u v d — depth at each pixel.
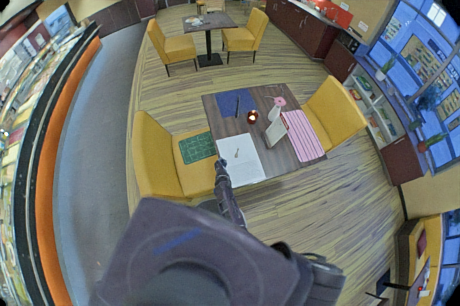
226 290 0.099
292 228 1.402
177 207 0.128
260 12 1.629
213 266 0.109
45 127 1.200
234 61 2.324
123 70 2.290
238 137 0.929
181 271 0.085
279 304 0.094
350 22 1.491
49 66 1.290
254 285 0.103
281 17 2.614
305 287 0.116
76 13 1.826
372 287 0.982
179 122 1.834
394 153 1.372
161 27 3.012
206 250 0.115
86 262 1.110
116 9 2.534
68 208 1.340
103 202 1.428
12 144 0.711
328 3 1.638
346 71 1.873
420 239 0.728
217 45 2.534
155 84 2.098
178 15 3.373
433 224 0.655
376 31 1.163
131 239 0.114
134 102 1.965
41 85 1.124
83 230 1.266
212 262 0.111
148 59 2.384
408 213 1.256
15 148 0.712
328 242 1.325
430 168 0.863
